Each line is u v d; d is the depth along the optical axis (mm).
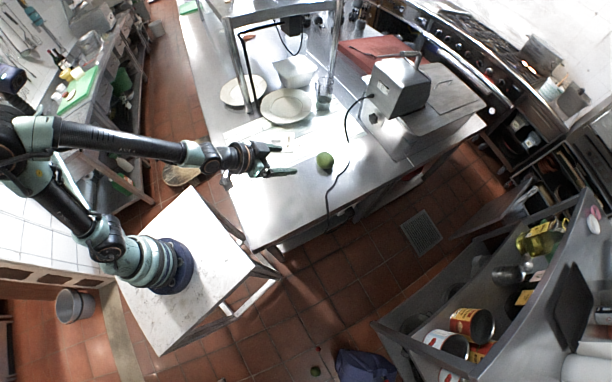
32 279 667
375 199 1097
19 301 1033
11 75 187
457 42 1506
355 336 1216
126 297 507
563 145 1116
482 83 1482
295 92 895
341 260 1428
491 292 818
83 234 233
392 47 1103
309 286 1352
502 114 1466
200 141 1676
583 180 994
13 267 523
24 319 975
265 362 1134
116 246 291
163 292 487
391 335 879
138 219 1500
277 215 684
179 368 1065
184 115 1986
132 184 1367
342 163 771
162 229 607
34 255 637
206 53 1118
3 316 869
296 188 725
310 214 688
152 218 1509
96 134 175
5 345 761
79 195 355
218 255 583
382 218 1560
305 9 583
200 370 1076
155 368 1041
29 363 820
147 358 1064
